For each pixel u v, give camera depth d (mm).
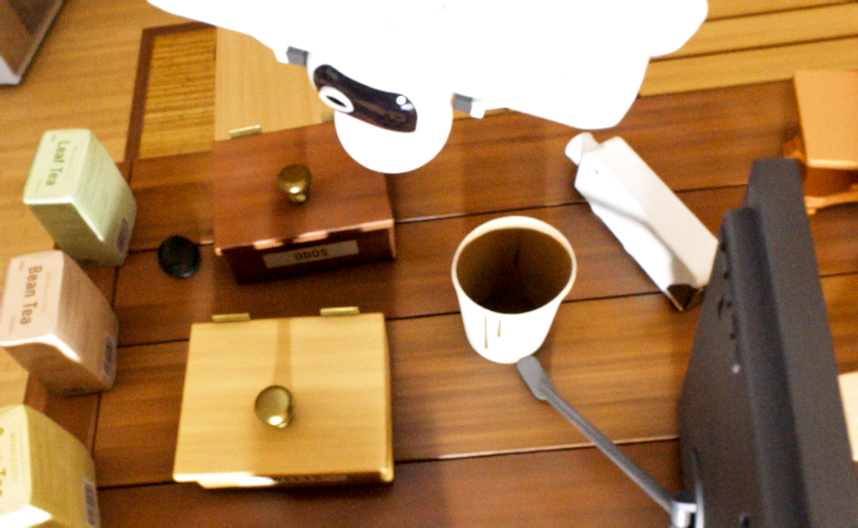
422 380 460
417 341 474
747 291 243
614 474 417
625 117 550
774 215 241
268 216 467
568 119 287
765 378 227
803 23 981
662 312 465
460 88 290
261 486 430
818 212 490
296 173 454
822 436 203
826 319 219
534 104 283
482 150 550
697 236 437
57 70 1759
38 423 396
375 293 497
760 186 249
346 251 491
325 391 401
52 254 438
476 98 326
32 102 1710
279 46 331
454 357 465
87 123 1653
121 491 446
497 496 418
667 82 955
